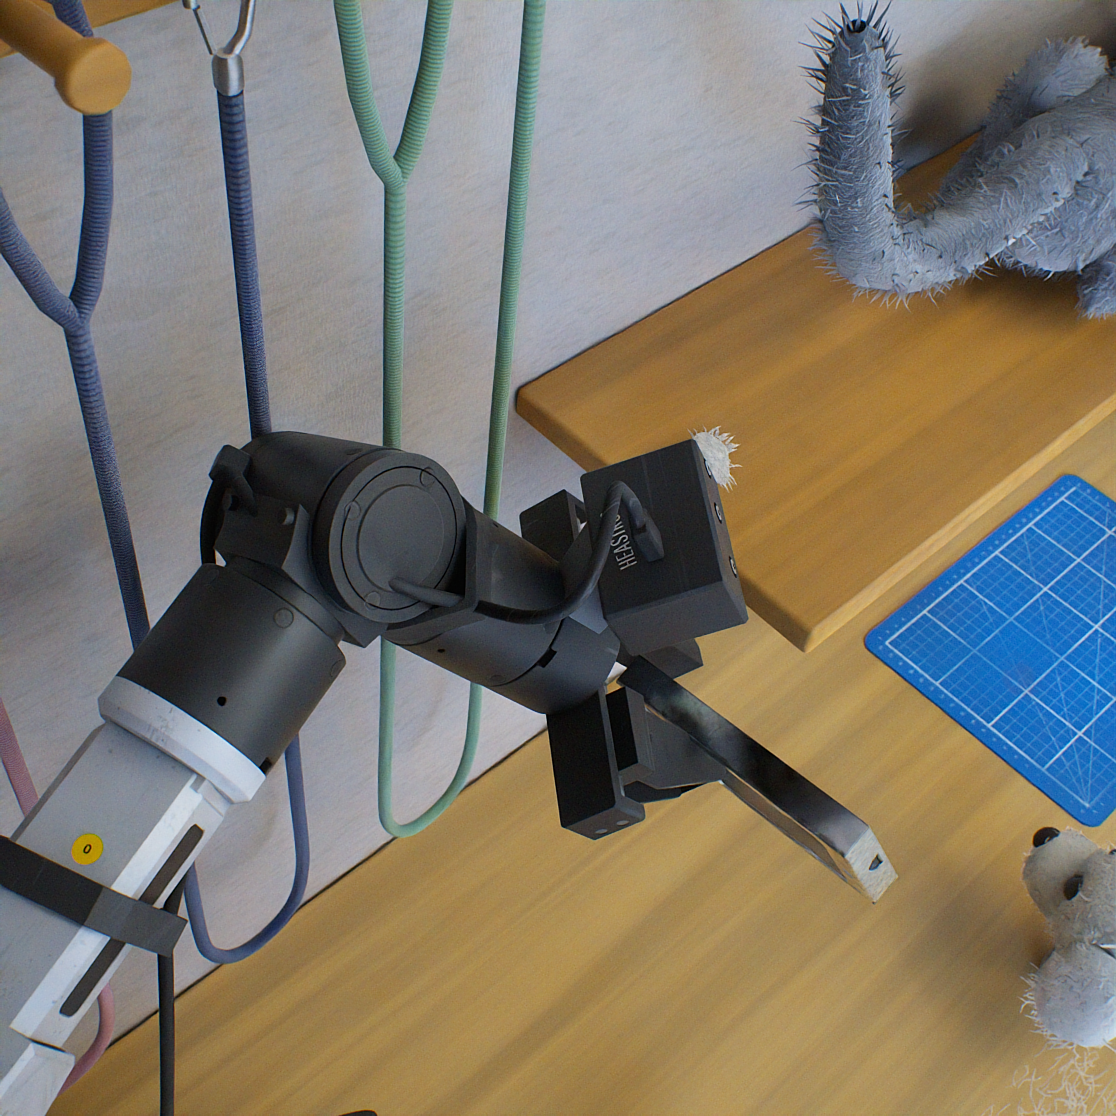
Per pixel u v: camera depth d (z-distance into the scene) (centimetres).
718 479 68.0
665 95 65.2
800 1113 87.4
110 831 43.0
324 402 61.7
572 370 73.0
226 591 44.9
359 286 58.5
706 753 60.5
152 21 43.8
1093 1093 89.9
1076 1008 85.8
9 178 43.7
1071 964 85.4
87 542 56.7
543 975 91.5
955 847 100.6
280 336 57.0
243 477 47.4
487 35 54.5
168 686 43.6
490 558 49.8
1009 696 109.5
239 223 44.2
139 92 45.1
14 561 54.4
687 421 71.4
